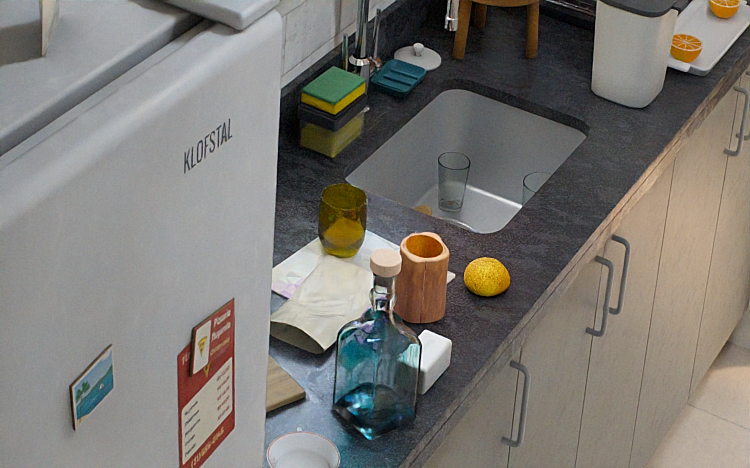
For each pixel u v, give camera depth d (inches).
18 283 56.94
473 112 138.75
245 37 66.45
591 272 126.45
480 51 141.92
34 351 58.75
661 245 141.77
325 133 126.22
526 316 112.95
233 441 73.67
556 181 126.39
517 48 142.89
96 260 60.72
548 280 116.02
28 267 57.21
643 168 128.91
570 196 124.87
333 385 105.06
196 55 64.59
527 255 118.24
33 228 56.90
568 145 135.56
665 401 156.62
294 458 97.63
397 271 98.61
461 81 137.97
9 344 57.36
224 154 66.79
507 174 138.92
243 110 67.23
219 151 66.39
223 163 66.90
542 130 136.27
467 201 139.11
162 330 66.01
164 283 65.25
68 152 58.43
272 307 110.98
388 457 100.11
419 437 101.78
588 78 139.68
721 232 159.21
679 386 159.96
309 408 103.10
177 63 63.98
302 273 114.09
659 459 164.30
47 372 59.78
